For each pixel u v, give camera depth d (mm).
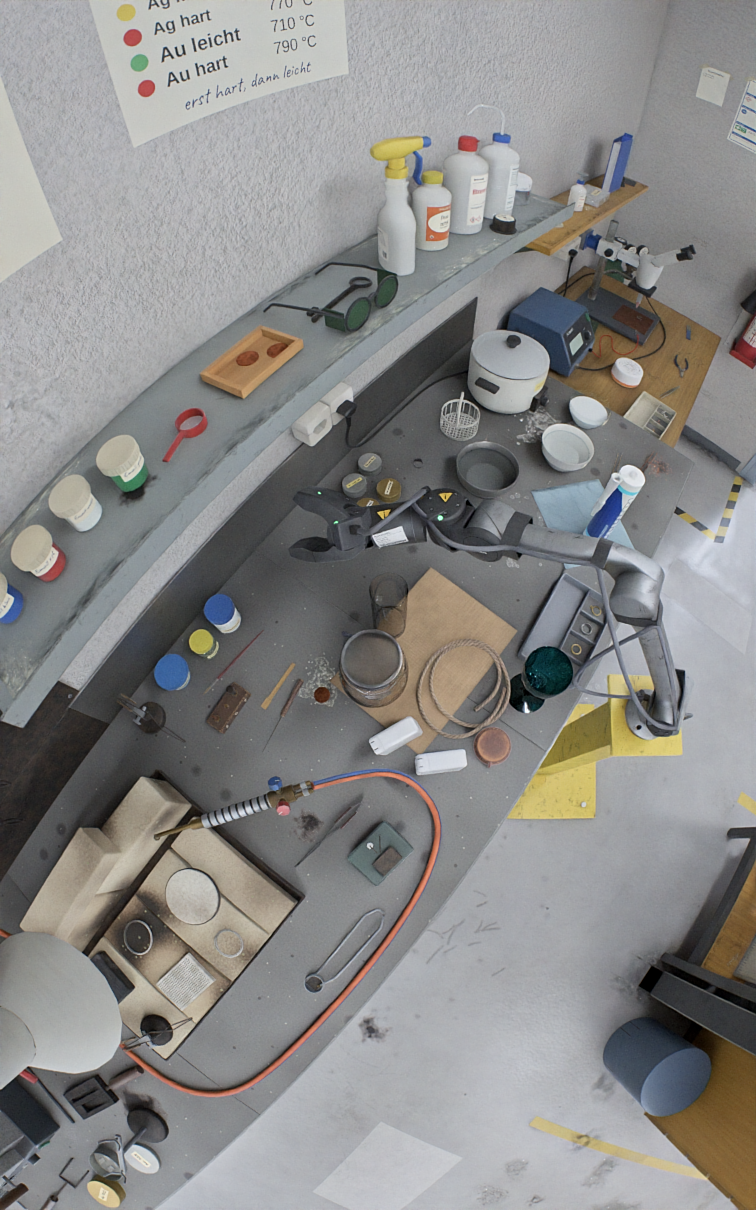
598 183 1148
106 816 801
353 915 752
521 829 1629
